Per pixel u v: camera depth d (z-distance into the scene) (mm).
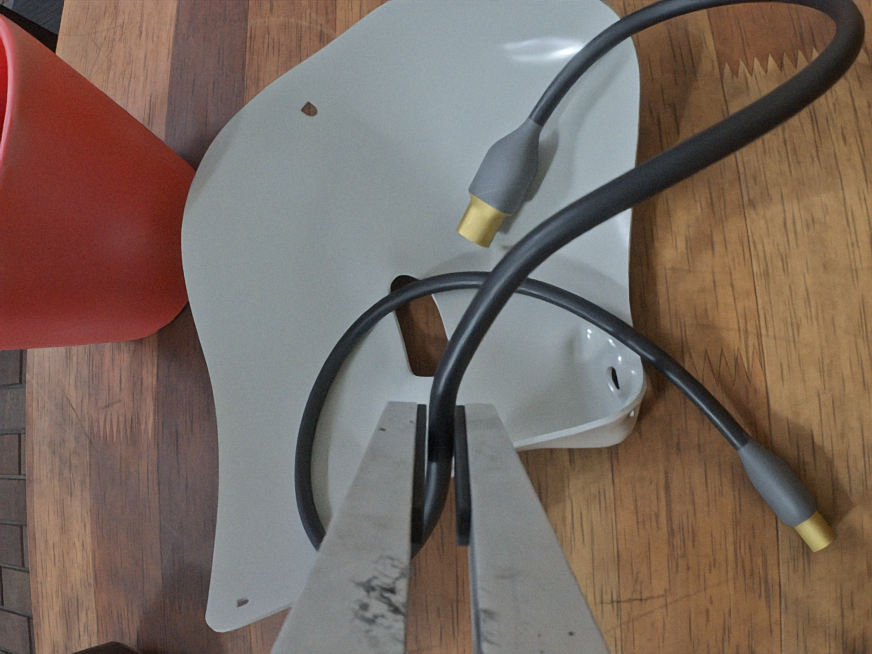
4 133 148
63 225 170
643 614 168
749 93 172
